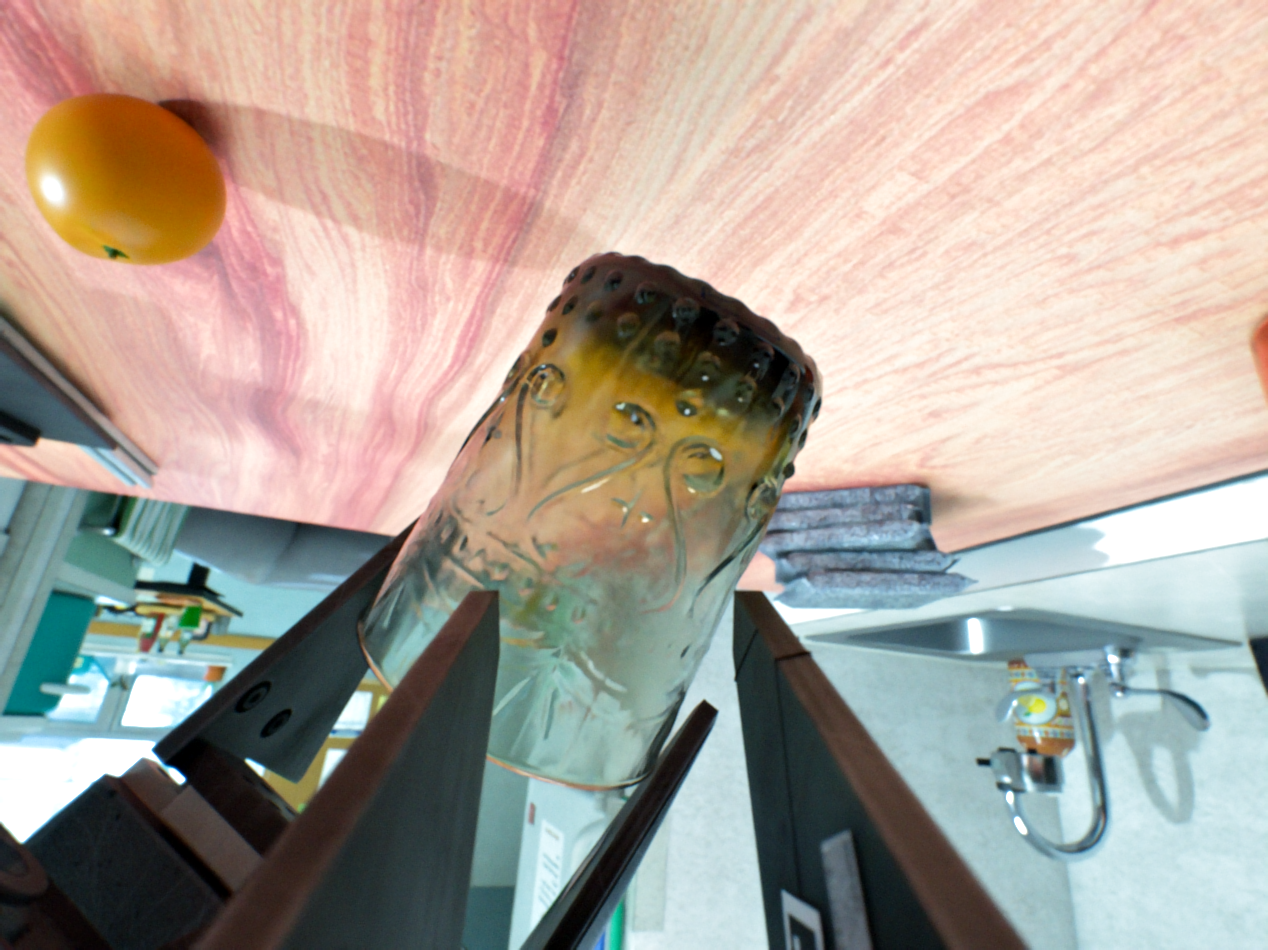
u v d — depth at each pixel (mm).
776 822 72
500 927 4166
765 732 77
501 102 193
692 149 203
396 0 167
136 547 1296
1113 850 1040
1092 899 1055
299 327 322
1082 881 1075
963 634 1046
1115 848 1037
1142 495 444
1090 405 334
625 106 191
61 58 190
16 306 323
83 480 609
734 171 210
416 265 268
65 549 1115
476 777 83
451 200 232
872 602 479
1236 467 391
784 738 69
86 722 3921
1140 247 228
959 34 164
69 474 594
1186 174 198
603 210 231
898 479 450
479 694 84
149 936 113
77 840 119
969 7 158
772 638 79
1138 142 189
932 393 335
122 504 1258
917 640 1035
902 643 1024
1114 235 224
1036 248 232
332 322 315
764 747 78
